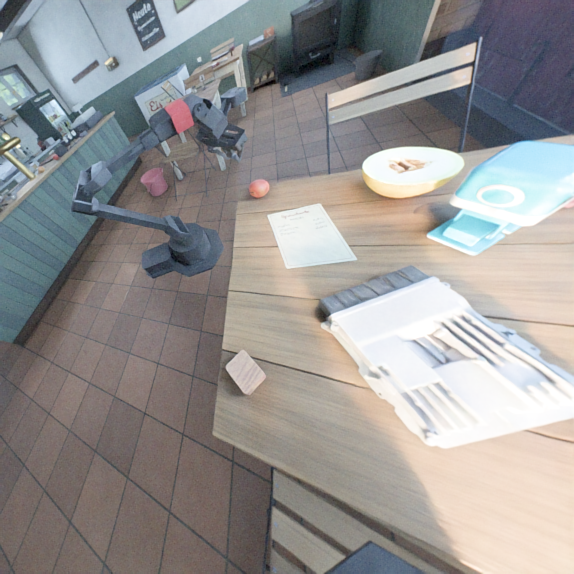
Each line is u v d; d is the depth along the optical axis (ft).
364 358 1.110
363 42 8.513
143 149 1.378
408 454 0.909
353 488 0.914
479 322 0.990
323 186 2.073
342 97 2.646
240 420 1.220
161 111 1.409
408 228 1.489
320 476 0.972
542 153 0.982
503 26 4.269
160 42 11.568
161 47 11.737
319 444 1.034
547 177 0.918
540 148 0.999
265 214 2.169
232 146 1.465
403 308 1.131
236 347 1.479
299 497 1.494
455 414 0.884
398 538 1.917
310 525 2.156
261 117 8.798
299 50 8.971
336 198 1.916
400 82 2.397
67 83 15.064
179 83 11.226
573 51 3.293
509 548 0.710
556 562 0.669
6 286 5.733
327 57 9.697
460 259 1.254
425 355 1.054
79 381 4.439
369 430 0.995
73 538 2.885
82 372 4.551
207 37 10.823
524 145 1.039
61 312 6.218
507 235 1.231
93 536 2.810
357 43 9.094
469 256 1.245
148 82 13.412
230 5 9.691
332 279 1.491
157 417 3.380
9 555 3.070
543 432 0.812
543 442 0.799
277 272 1.705
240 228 2.196
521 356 0.893
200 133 1.753
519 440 0.822
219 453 2.795
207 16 10.204
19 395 4.900
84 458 3.459
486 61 4.626
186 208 6.871
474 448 0.852
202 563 2.294
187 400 3.350
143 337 4.449
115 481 3.086
